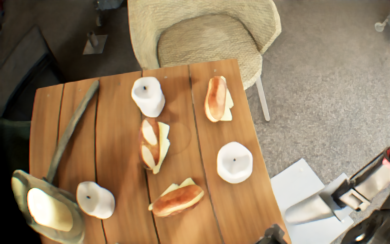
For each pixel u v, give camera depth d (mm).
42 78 783
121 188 409
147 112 520
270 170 1258
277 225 366
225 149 474
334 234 1118
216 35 1119
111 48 1368
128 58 1373
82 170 386
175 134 528
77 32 1331
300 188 1228
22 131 405
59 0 1416
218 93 574
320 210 690
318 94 1629
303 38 1893
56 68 873
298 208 900
